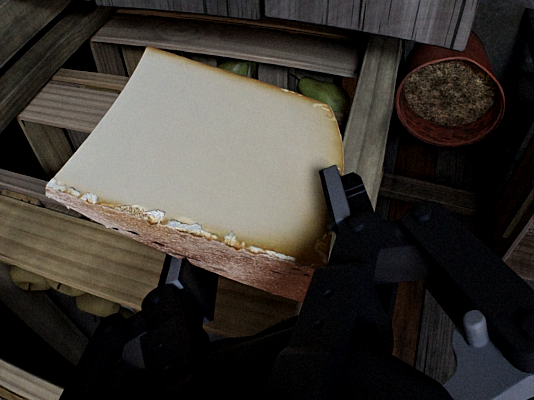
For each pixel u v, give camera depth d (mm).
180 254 156
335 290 104
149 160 166
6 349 758
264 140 196
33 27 578
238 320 373
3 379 328
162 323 123
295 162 192
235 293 388
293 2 422
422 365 1020
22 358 811
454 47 406
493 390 79
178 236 150
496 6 1132
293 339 97
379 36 569
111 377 864
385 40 563
